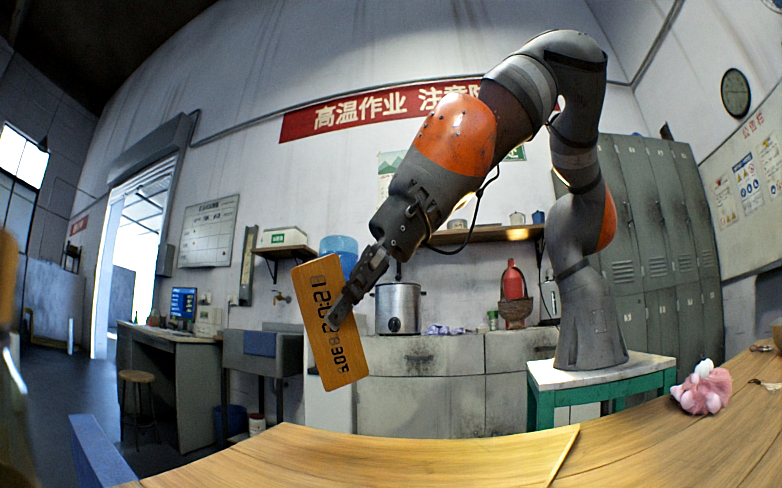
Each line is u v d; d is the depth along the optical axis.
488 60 2.071
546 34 0.460
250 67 2.759
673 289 0.981
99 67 3.787
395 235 0.346
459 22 2.243
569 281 0.638
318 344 0.329
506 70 0.397
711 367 0.179
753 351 0.170
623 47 1.670
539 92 0.386
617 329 0.543
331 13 2.669
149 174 2.745
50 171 3.249
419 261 1.813
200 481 0.186
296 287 0.322
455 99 0.377
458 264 1.754
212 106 2.768
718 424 0.117
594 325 0.555
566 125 0.518
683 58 0.951
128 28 3.381
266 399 1.812
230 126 2.566
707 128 0.889
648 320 0.999
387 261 0.310
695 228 0.991
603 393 0.442
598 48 0.383
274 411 1.779
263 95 2.549
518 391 1.106
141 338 1.500
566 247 0.653
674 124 1.249
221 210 2.293
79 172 4.360
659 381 0.377
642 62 1.418
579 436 0.278
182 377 1.411
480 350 1.189
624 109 1.707
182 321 2.149
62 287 2.411
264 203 2.198
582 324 0.580
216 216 2.293
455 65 2.121
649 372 0.394
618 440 0.225
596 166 0.544
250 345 1.424
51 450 0.443
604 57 0.406
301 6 2.869
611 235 0.611
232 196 2.296
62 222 3.826
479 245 1.752
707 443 0.109
